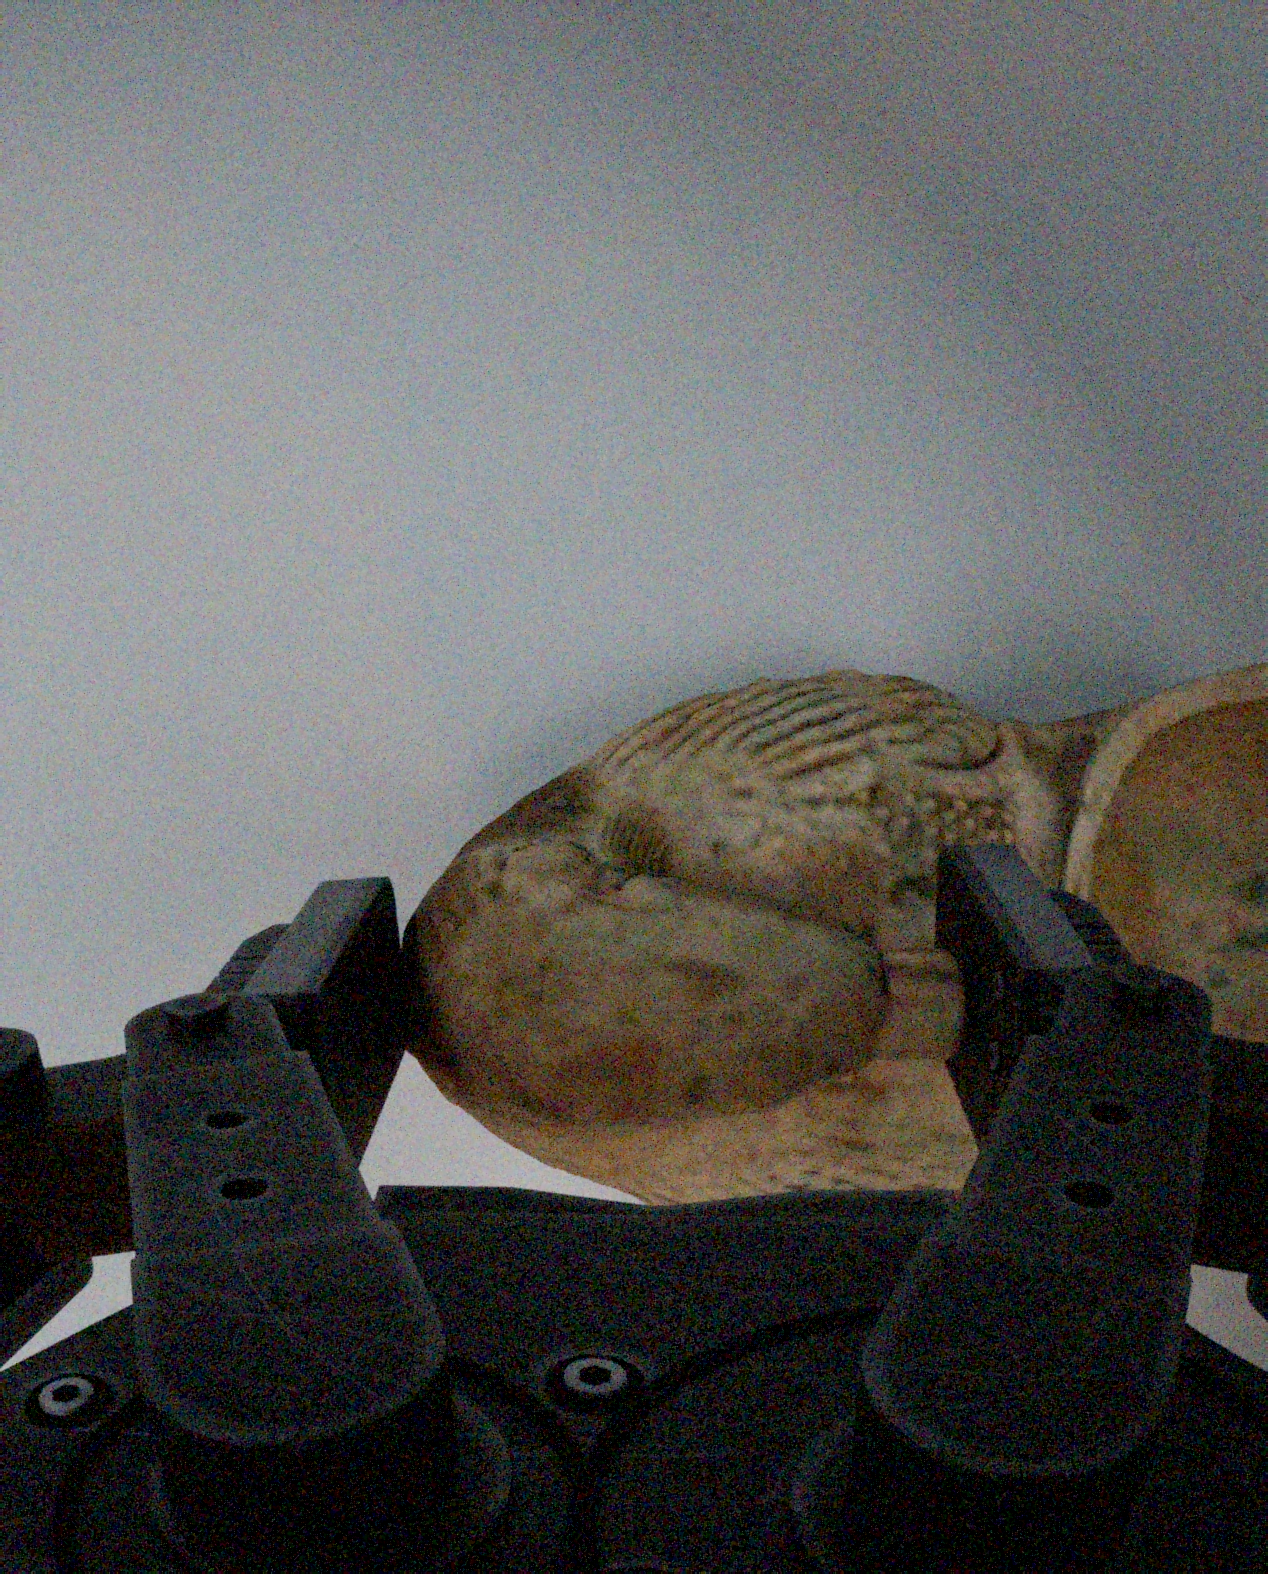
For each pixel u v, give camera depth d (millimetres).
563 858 120
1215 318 156
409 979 134
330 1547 51
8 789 211
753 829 141
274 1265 59
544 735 188
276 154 187
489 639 189
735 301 171
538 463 184
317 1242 61
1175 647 160
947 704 144
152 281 196
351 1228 62
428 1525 53
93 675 205
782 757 142
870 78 163
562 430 182
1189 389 156
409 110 180
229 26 185
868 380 167
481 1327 66
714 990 110
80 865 209
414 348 186
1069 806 137
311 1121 77
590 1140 147
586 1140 147
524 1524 54
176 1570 55
